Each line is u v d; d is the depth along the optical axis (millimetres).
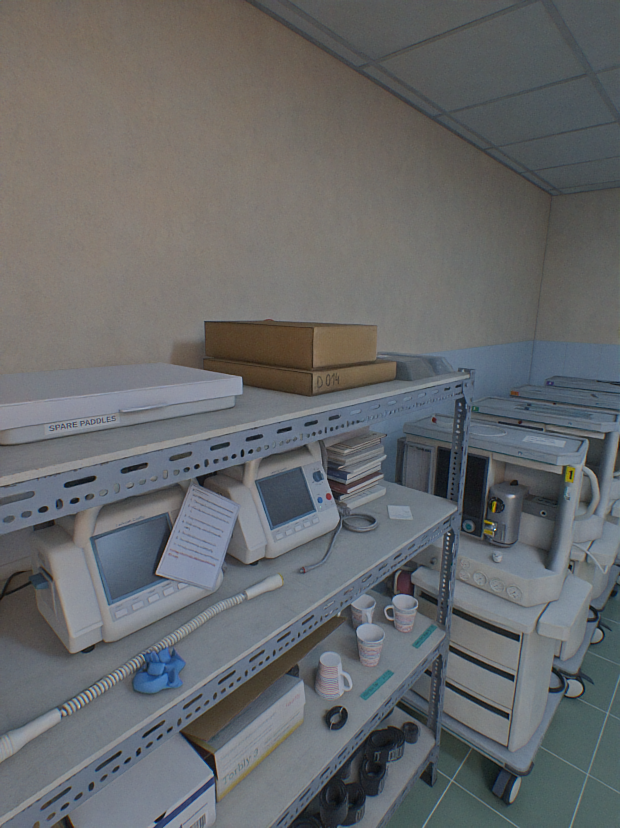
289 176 1648
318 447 1363
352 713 1344
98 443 672
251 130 1498
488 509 1873
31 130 1057
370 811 1541
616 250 3488
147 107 1241
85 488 613
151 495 1030
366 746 1654
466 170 2601
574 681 2248
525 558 1797
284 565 1198
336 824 1426
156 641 920
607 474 2170
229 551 1213
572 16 1454
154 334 1362
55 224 1124
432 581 1828
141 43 1203
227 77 1403
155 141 1272
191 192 1376
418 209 2302
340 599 1123
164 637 931
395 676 1482
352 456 1500
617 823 1724
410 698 2034
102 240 1210
